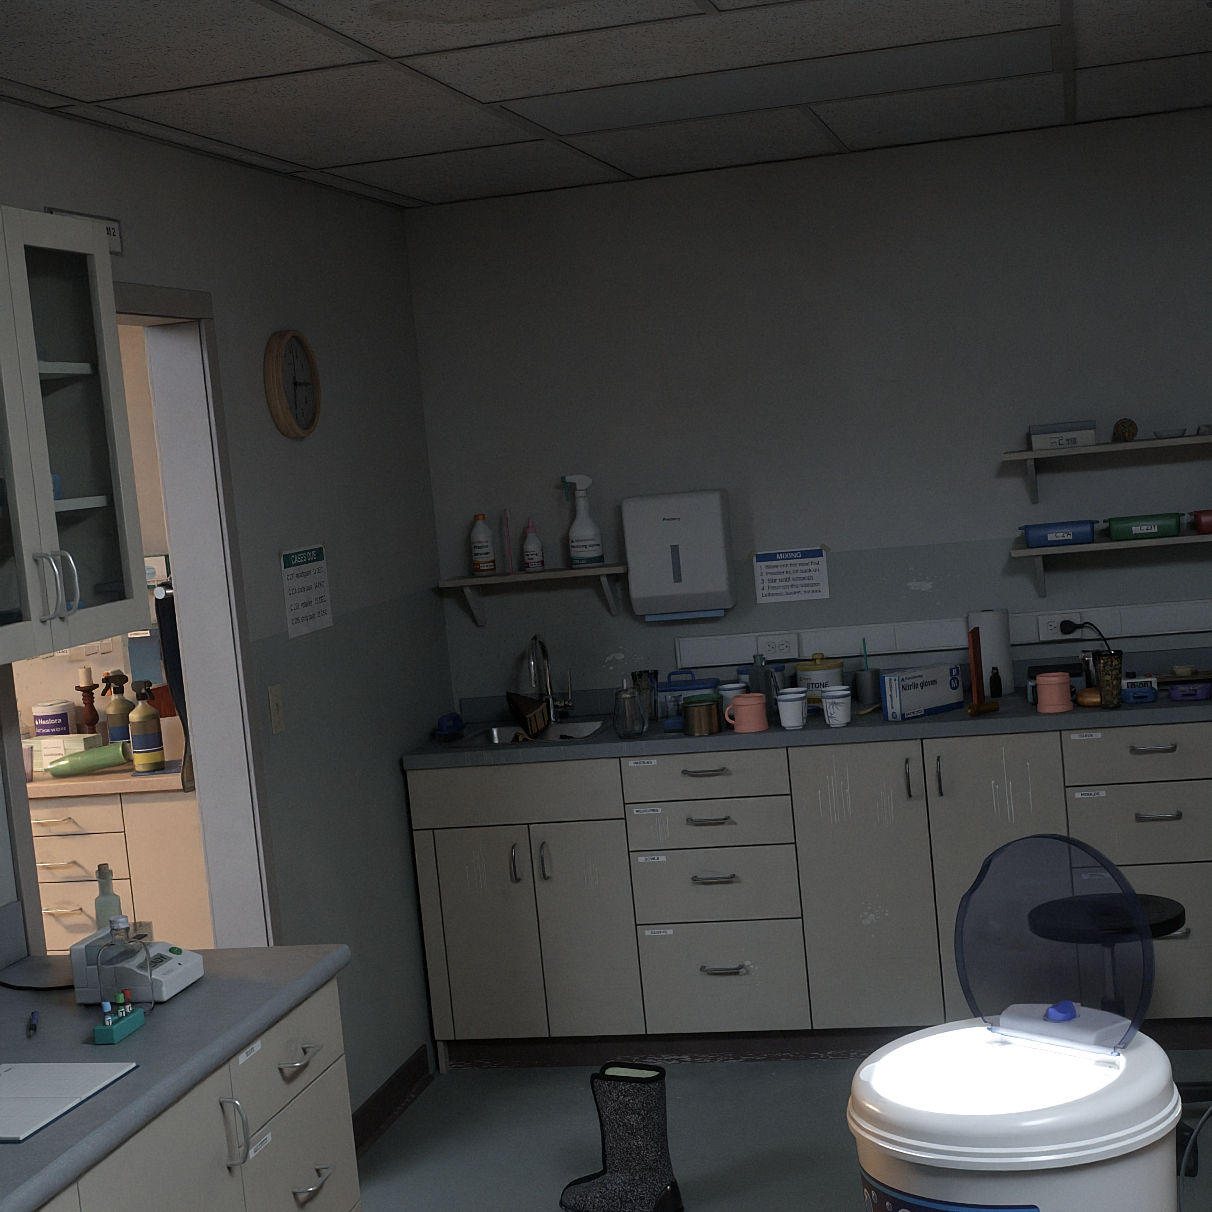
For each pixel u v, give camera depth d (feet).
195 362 15.159
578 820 19.975
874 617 19.438
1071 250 18.708
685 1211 14.989
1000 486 19.059
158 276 14.537
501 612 20.240
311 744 16.680
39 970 11.579
